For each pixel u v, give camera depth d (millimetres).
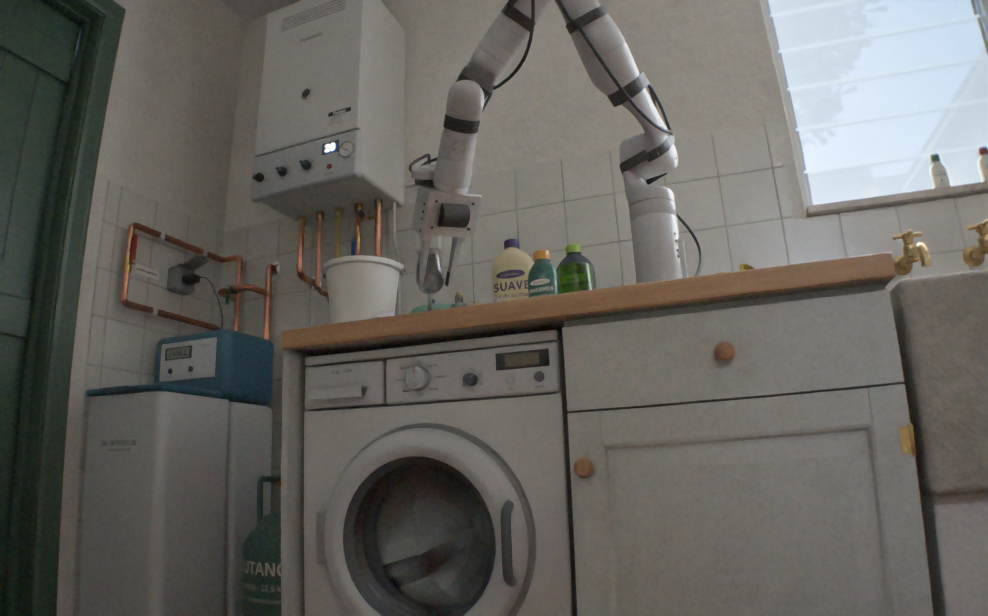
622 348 1139
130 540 1531
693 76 1817
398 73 2137
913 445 928
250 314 2229
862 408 972
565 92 1961
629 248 1777
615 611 1054
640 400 1109
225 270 2318
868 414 967
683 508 1046
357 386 1335
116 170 1914
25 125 1714
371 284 1445
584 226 1839
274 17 2086
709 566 1010
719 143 1741
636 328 1137
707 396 1068
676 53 1851
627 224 1793
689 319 1106
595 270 1801
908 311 972
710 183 1729
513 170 1961
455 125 1180
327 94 1912
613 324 1154
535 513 1177
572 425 1144
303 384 1435
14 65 1688
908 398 995
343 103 1880
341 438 1360
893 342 973
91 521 1597
